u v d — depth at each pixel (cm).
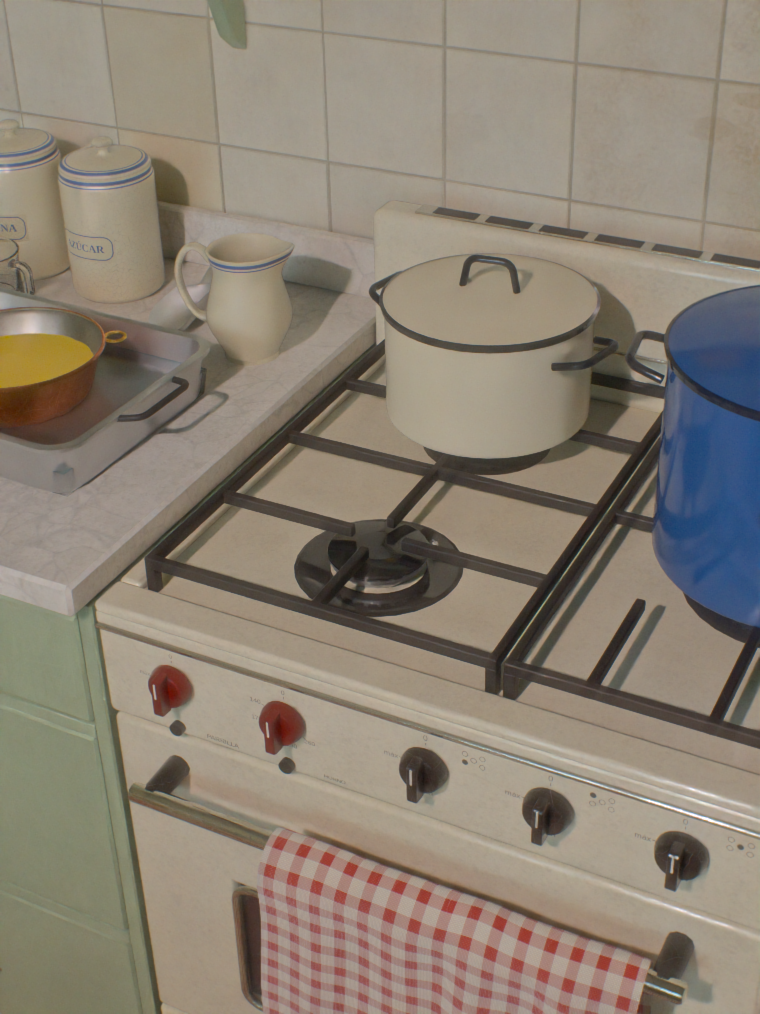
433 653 129.3
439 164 169.8
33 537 138.8
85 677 141.5
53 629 139.8
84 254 177.1
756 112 150.4
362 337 173.6
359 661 127.0
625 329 159.2
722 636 130.3
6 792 157.3
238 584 131.9
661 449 128.5
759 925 117.2
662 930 122.4
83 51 184.6
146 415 145.0
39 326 162.5
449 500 149.5
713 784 113.7
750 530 120.0
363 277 178.7
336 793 132.8
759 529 119.5
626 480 146.1
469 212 164.4
